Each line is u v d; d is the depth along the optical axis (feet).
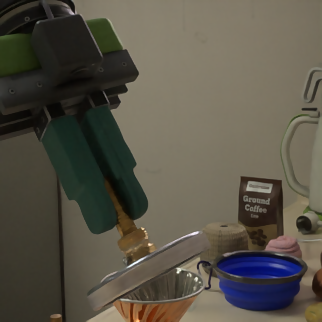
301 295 2.915
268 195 3.391
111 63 1.354
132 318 2.174
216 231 3.145
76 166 1.254
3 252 5.517
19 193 5.644
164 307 2.105
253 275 3.052
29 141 5.714
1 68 1.244
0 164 5.422
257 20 4.910
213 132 5.228
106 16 5.627
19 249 5.688
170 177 5.497
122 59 1.370
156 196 5.597
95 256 6.040
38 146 5.821
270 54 4.891
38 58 1.279
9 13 1.309
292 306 2.784
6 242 5.541
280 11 4.807
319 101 4.740
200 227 5.406
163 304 2.099
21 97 1.237
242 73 5.030
